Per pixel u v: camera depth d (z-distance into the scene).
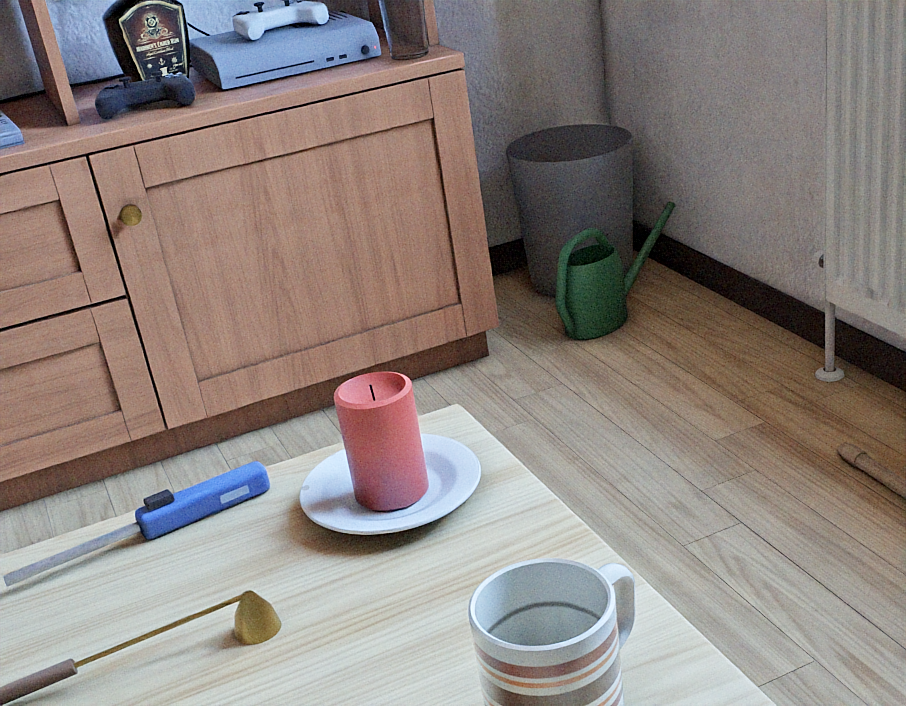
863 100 1.664
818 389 1.947
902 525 1.594
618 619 0.724
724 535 1.623
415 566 0.870
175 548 0.931
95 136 1.722
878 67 1.628
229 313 1.919
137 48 1.907
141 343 1.888
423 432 1.047
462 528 0.906
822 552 1.563
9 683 0.782
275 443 2.013
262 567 0.893
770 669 1.381
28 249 1.749
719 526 1.643
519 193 2.339
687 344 2.151
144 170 1.770
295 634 0.817
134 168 1.763
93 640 0.839
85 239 1.771
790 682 1.358
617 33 2.405
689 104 2.245
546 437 1.918
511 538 0.887
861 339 1.976
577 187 2.264
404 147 1.940
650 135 2.409
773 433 1.843
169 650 0.819
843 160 1.753
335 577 0.871
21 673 0.816
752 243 2.195
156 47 1.925
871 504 1.645
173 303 1.866
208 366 1.938
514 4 2.359
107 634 0.844
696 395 1.980
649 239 2.317
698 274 2.386
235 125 1.803
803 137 1.967
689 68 2.209
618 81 2.460
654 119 2.376
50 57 1.748
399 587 0.850
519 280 2.516
